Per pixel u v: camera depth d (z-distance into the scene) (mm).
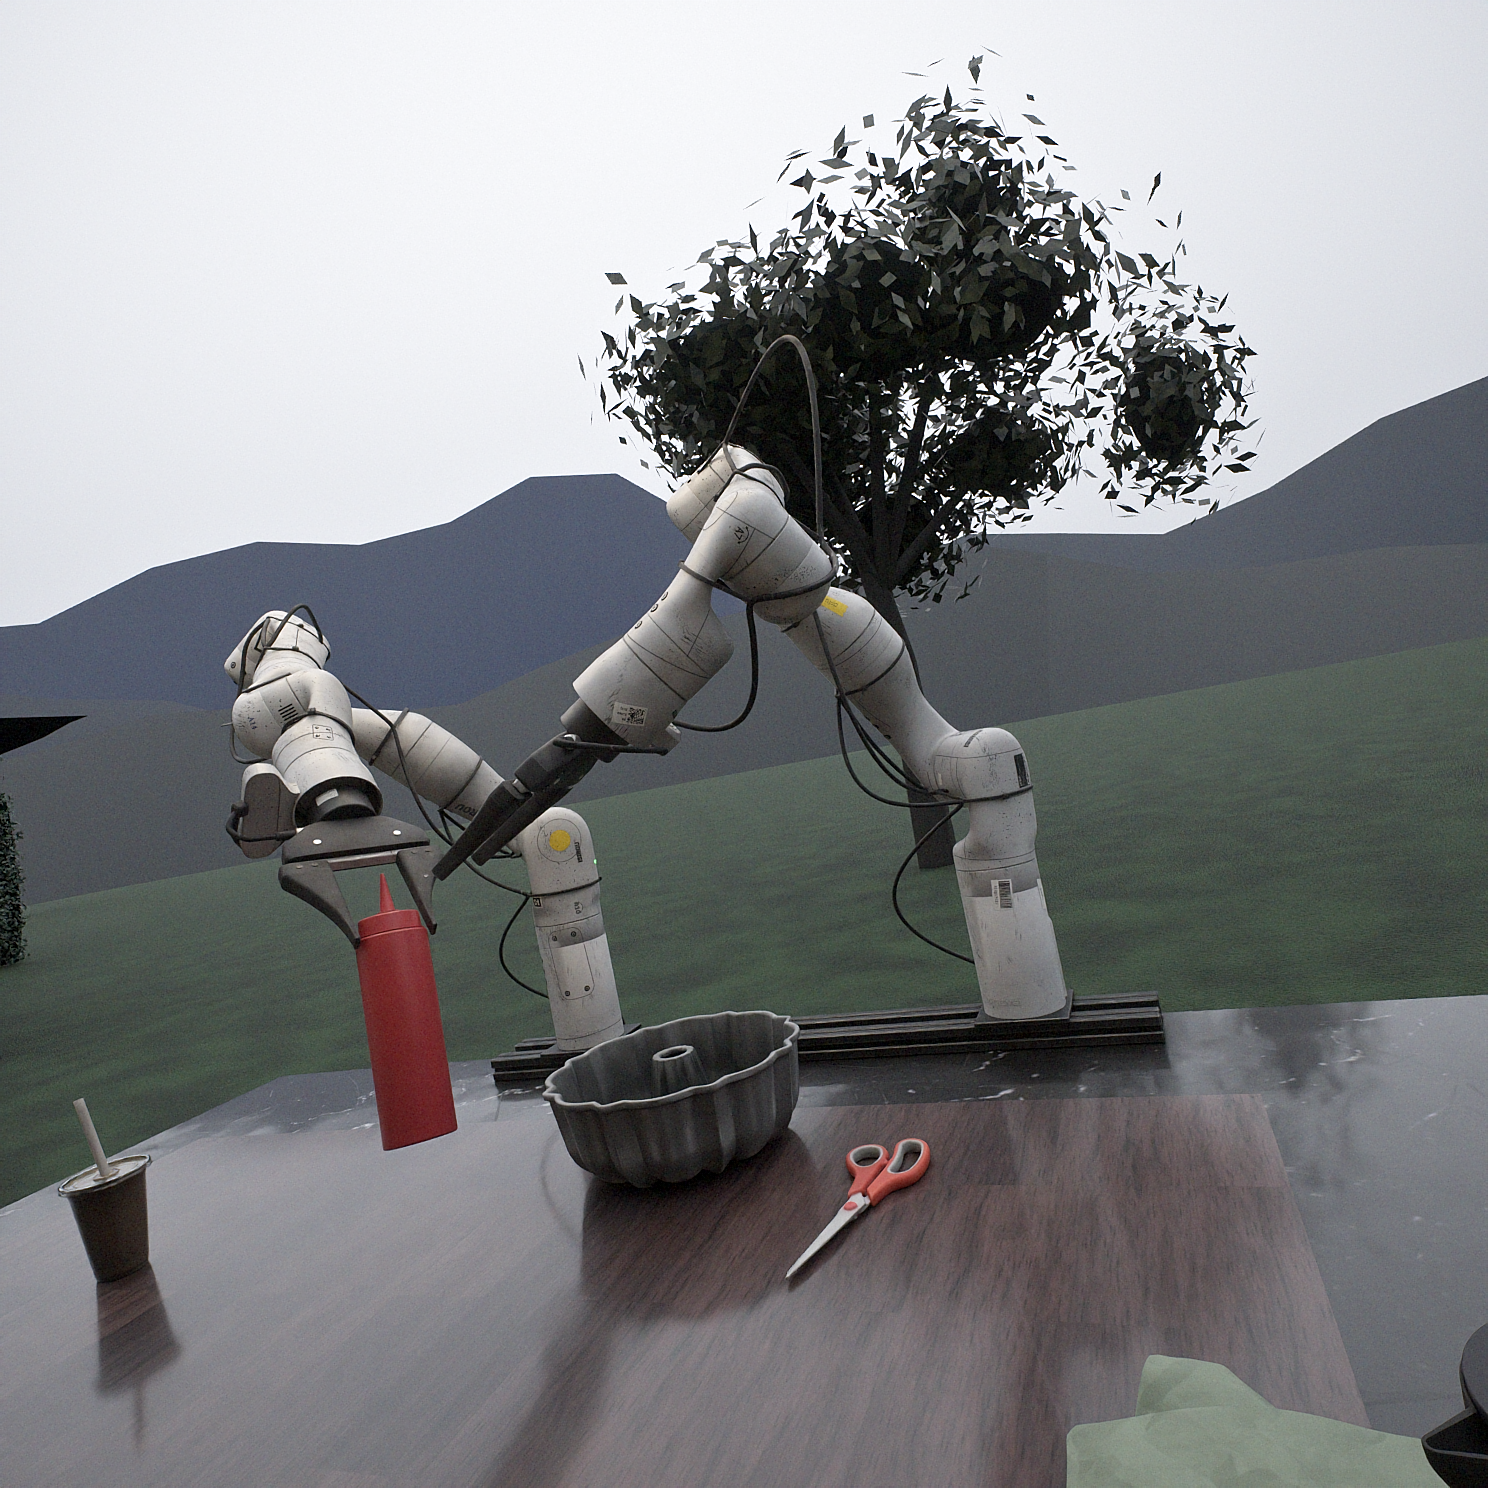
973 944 1109
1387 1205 670
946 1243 713
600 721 708
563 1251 813
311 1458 616
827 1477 515
